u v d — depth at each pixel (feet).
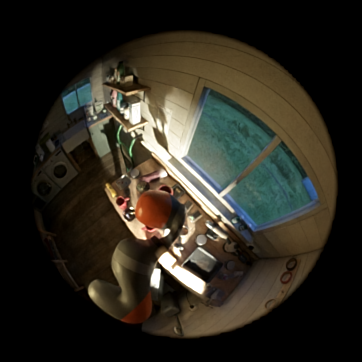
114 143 6.654
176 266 2.351
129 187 3.182
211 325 1.082
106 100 4.470
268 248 2.133
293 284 0.718
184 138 2.339
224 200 2.569
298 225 1.208
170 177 3.656
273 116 0.888
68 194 4.714
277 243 1.810
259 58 0.423
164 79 1.564
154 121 2.670
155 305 3.207
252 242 2.464
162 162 3.585
